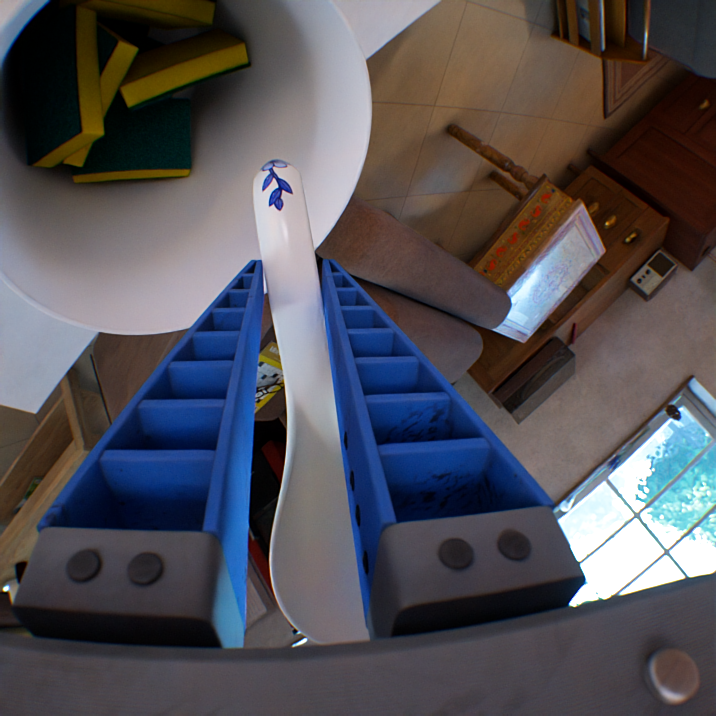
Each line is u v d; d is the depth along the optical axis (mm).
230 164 400
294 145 347
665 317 2364
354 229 744
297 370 162
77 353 631
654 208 2111
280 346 159
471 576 51
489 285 1159
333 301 125
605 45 1436
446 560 52
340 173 320
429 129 1640
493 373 2184
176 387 94
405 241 823
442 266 946
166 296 330
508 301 1277
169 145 381
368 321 124
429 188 1890
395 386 100
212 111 432
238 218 375
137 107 323
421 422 88
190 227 381
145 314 312
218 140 418
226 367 93
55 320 569
